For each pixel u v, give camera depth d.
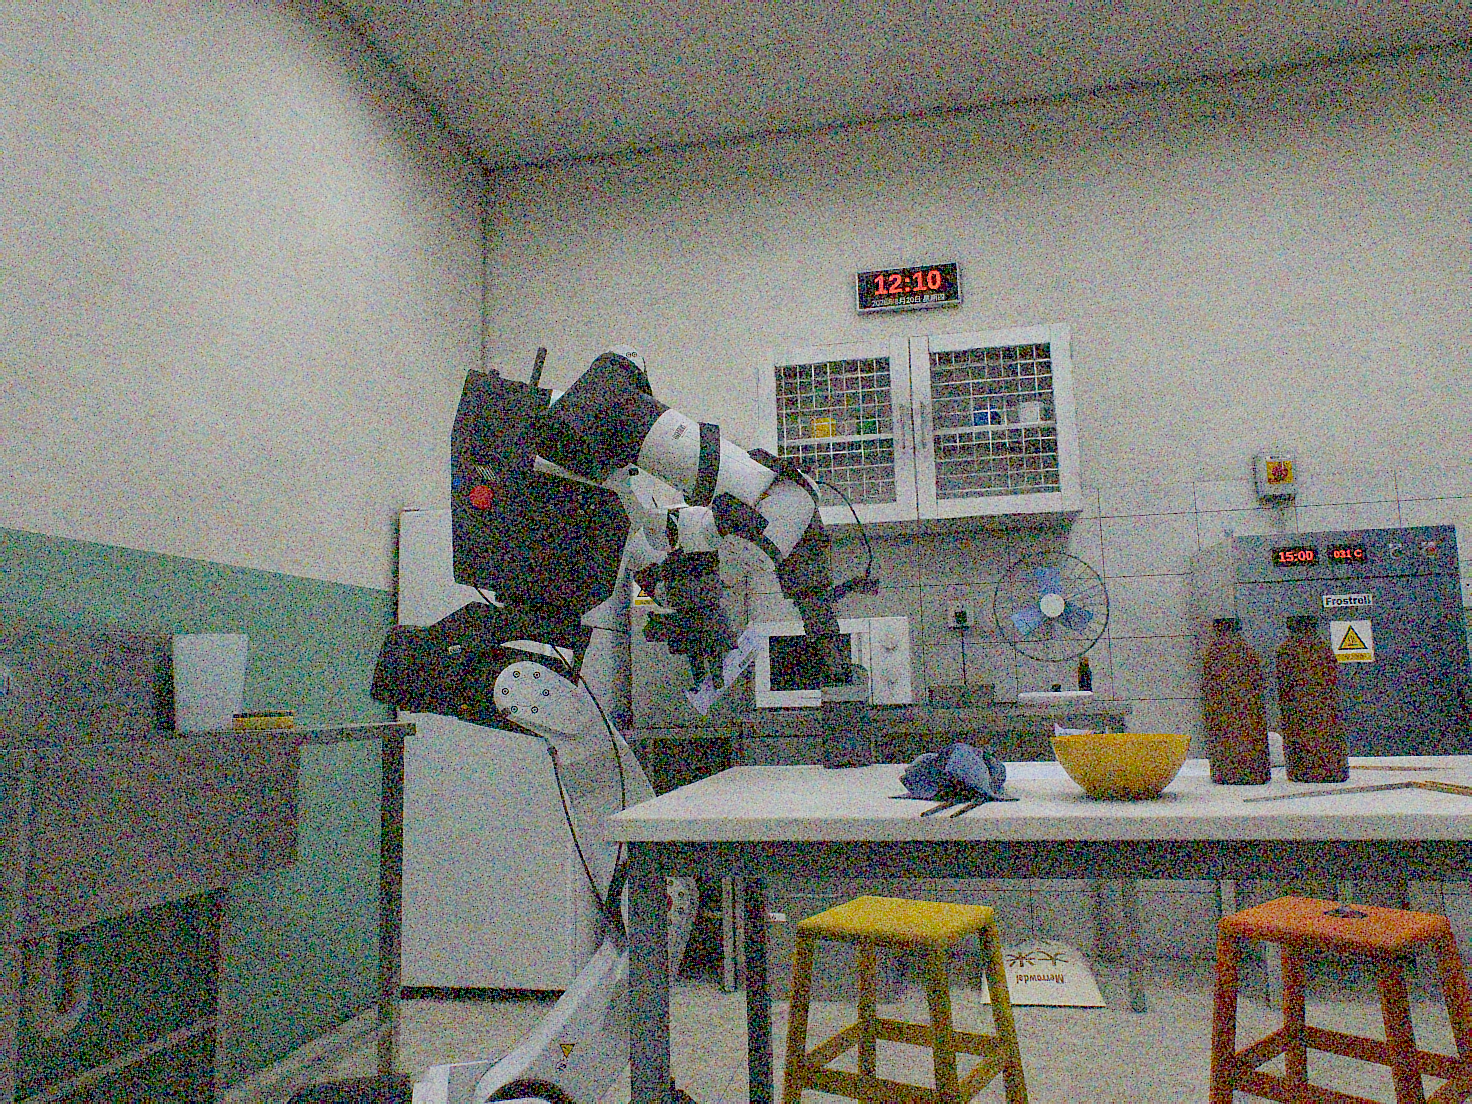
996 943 1.948
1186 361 3.462
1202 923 3.245
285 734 1.844
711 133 3.831
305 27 2.911
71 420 2.049
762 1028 1.666
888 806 1.127
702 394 3.774
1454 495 3.258
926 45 3.340
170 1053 2.215
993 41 3.330
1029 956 2.954
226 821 1.683
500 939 2.992
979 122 3.700
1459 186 3.366
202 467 2.408
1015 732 3.422
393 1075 1.434
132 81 2.257
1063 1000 2.799
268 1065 2.522
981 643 3.478
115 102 2.206
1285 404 3.386
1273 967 2.737
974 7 3.159
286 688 2.670
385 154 3.309
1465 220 3.350
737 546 1.349
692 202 3.874
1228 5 3.185
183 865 1.584
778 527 1.340
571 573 1.478
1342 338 3.377
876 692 3.046
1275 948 2.742
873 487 3.605
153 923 2.188
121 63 2.228
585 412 1.333
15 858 1.316
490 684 1.474
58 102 2.059
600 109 3.652
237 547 2.513
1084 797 1.158
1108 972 3.110
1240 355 3.432
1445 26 3.320
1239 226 3.483
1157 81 3.580
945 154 3.710
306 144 2.885
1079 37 3.322
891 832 1.042
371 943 2.991
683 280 3.842
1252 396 3.409
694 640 1.596
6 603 1.885
